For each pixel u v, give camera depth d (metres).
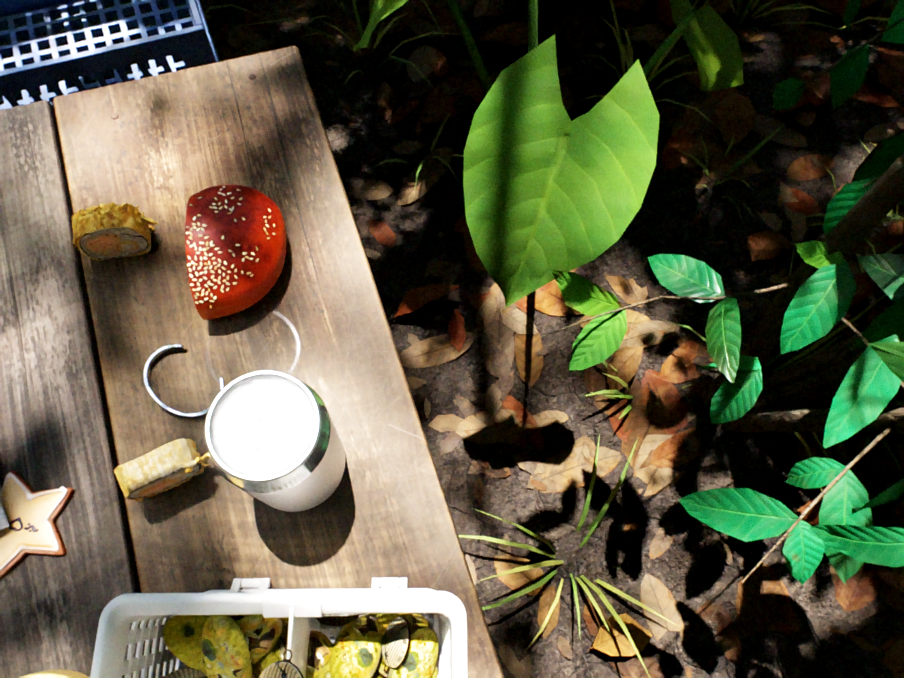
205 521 0.455
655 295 1.271
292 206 0.539
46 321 0.496
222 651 0.339
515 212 0.815
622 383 1.197
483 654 0.438
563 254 0.833
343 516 0.461
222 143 0.555
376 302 0.516
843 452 1.118
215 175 0.545
